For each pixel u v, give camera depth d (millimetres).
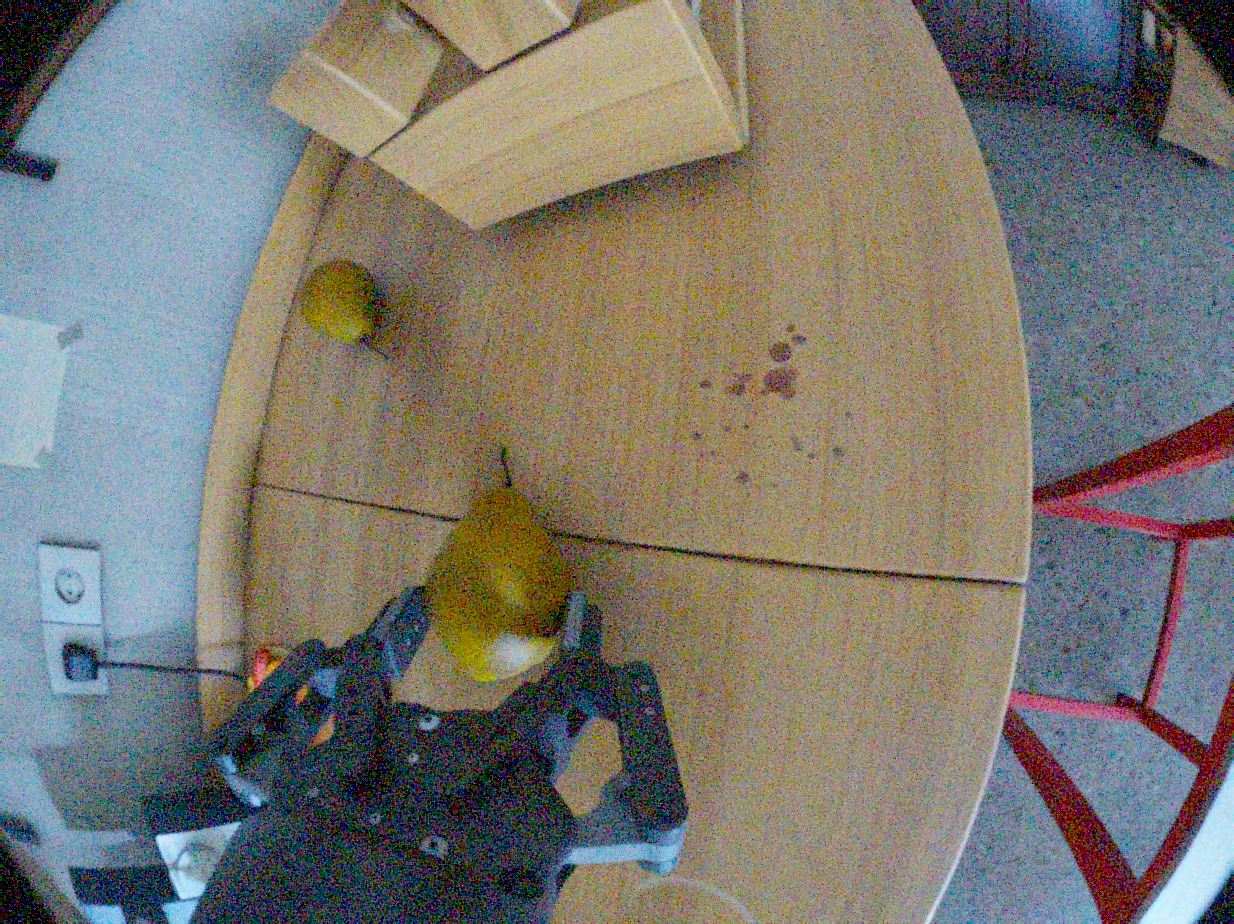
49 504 237
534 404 232
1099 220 655
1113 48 334
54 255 197
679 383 193
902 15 151
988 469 131
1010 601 121
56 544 243
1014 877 580
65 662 222
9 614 172
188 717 367
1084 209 676
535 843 82
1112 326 654
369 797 87
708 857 157
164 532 366
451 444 260
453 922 52
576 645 149
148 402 342
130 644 316
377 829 79
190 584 392
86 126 163
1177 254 524
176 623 372
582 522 208
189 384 384
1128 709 464
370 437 309
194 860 228
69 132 141
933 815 120
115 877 152
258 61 339
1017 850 601
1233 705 83
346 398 339
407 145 183
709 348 188
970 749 119
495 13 110
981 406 134
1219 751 79
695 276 196
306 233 461
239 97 340
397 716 113
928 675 132
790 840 143
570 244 236
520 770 101
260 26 312
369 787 88
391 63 147
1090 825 199
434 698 244
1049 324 739
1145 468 265
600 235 227
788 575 161
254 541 424
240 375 418
